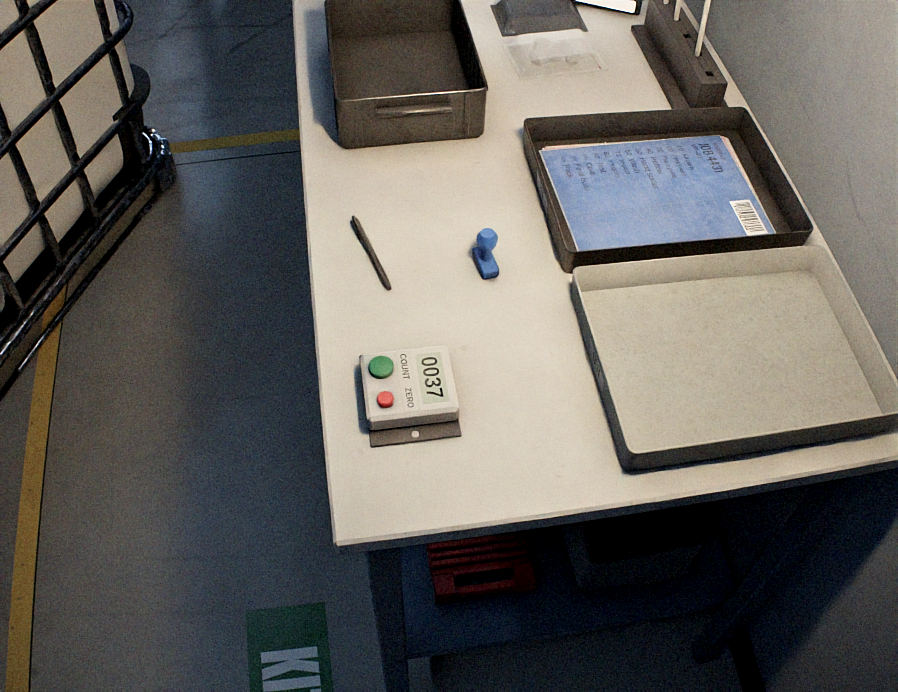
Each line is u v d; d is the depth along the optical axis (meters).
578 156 1.243
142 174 2.290
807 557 1.360
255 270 2.255
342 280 1.104
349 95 1.307
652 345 1.052
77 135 2.001
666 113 1.261
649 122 1.269
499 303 1.089
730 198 1.203
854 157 1.109
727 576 1.538
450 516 0.918
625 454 0.934
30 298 2.023
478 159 1.245
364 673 1.656
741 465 0.961
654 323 1.072
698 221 1.174
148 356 2.085
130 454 1.924
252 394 2.030
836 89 1.125
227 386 2.041
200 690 1.621
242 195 2.418
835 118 1.140
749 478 0.952
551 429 0.984
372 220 1.168
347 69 1.347
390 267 1.119
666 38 1.365
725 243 1.115
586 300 1.091
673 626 1.726
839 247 1.178
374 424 0.959
